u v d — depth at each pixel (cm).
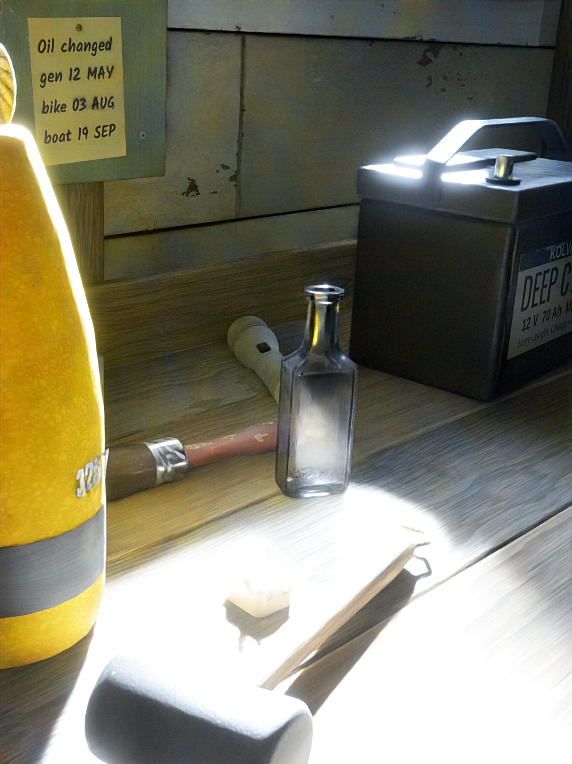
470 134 92.2
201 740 41.3
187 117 110.0
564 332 103.1
